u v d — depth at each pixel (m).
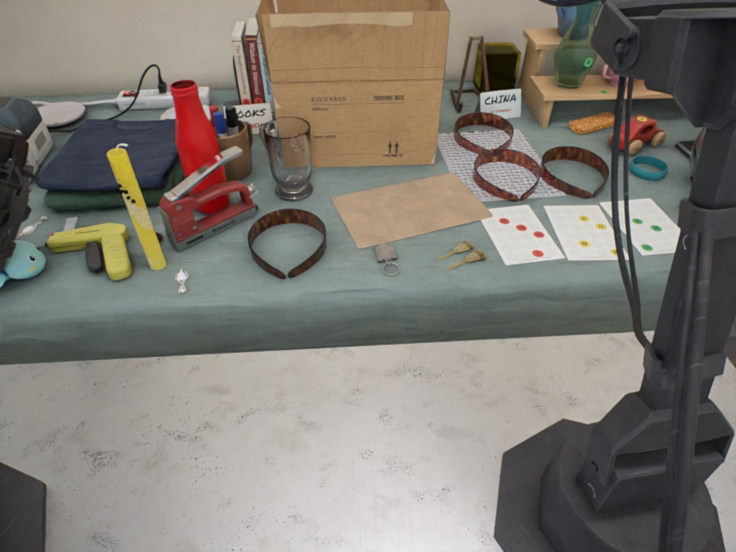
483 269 0.810
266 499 0.512
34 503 0.500
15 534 0.479
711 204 0.299
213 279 0.792
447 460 0.543
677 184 0.991
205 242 0.859
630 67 0.316
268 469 0.535
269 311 0.779
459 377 0.621
